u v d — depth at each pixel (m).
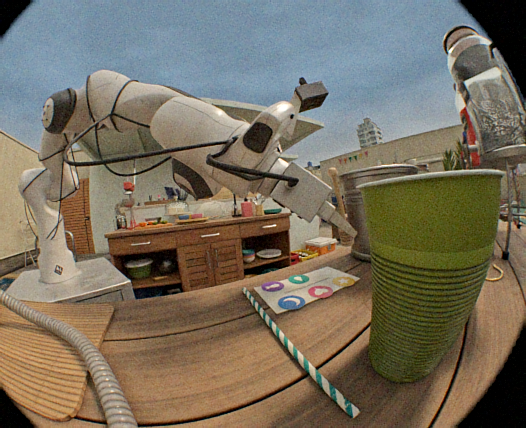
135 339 0.120
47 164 0.287
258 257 1.661
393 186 0.055
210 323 0.154
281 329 0.137
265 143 0.156
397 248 0.057
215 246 1.291
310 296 0.186
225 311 0.177
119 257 1.129
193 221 1.236
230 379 0.084
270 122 0.141
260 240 2.105
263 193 0.214
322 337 0.115
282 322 0.147
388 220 0.061
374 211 0.070
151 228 1.130
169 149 0.143
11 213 1.517
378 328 0.069
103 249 3.805
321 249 2.080
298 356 0.095
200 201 1.839
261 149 0.162
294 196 0.178
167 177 4.608
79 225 3.516
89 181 3.639
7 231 1.341
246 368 0.094
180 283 1.715
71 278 0.379
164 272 1.329
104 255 3.508
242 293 0.219
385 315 0.063
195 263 1.229
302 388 0.070
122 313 0.159
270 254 1.654
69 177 0.399
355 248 0.279
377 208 0.067
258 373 0.088
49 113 0.172
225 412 0.059
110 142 3.228
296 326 0.137
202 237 1.252
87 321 0.120
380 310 0.068
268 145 0.158
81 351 0.065
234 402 0.064
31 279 0.284
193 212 1.810
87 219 3.617
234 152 0.176
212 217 1.554
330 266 0.271
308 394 0.064
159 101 0.269
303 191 0.176
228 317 0.165
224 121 0.191
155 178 4.467
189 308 0.184
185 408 0.057
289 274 0.266
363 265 0.244
